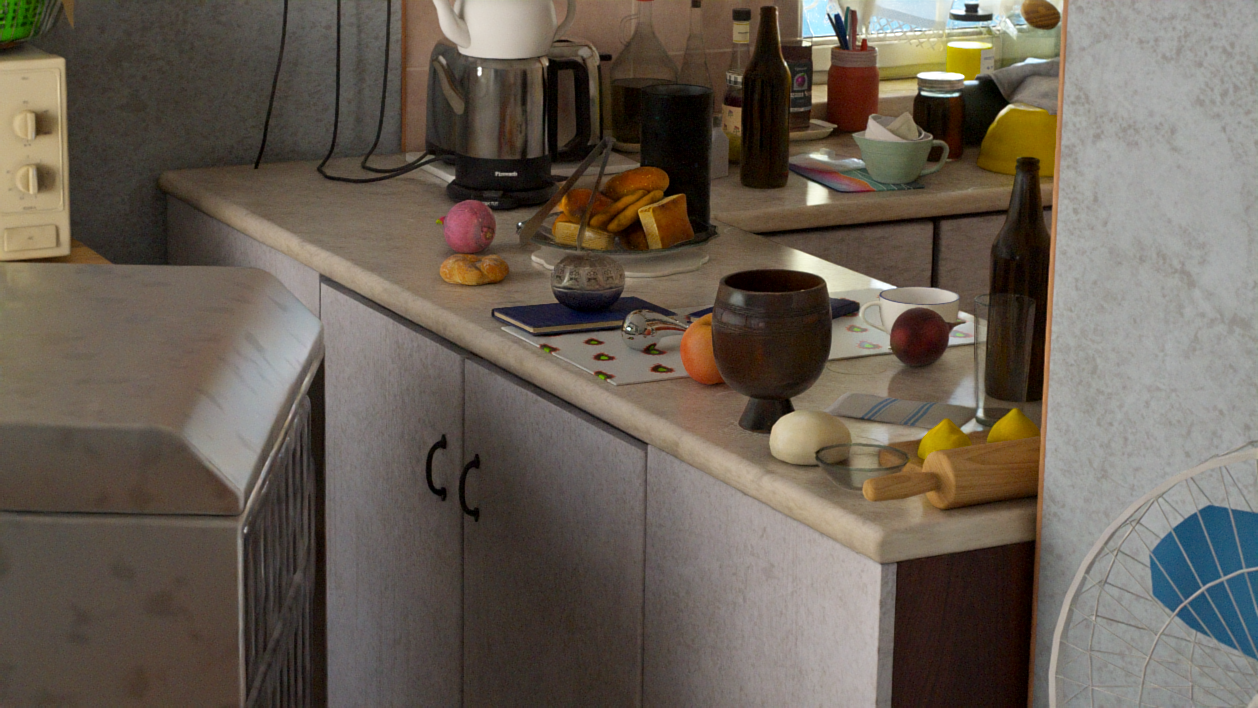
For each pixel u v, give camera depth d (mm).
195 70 4658
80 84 4578
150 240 4685
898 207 4559
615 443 3426
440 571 3892
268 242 4285
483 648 3798
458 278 3940
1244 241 2692
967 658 3031
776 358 3218
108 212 4643
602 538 3478
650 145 4223
